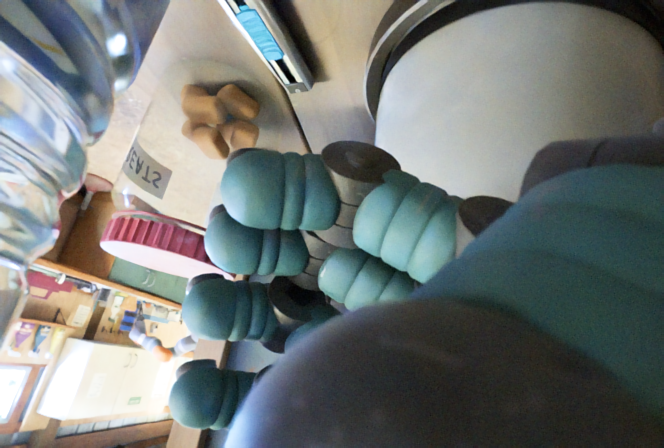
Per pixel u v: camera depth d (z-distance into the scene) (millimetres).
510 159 147
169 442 426
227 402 76
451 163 160
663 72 168
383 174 62
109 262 3223
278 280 86
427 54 187
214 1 237
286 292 84
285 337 84
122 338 4192
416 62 192
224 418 76
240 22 229
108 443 4296
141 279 3542
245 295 80
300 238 75
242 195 59
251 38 239
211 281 81
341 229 65
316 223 64
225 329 78
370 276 73
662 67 167
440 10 191
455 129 163
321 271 77
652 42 167
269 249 73
